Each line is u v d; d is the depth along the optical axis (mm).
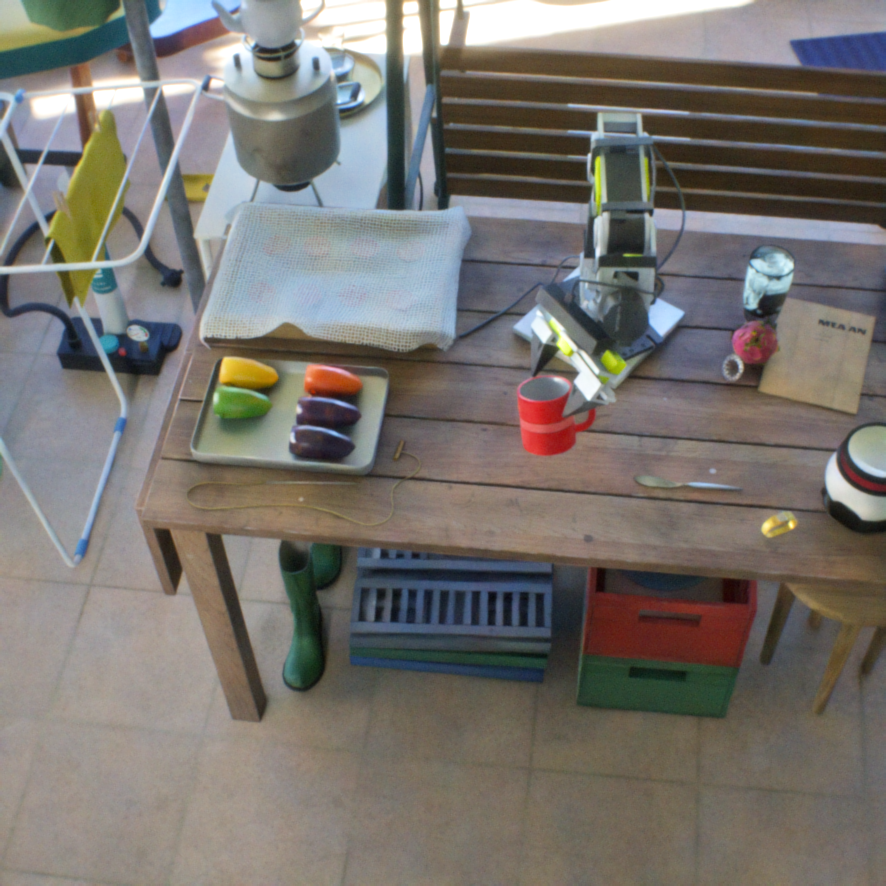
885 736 2741
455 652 2776
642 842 2613
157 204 2286
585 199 3026
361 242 2526
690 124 2781
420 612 2764
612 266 1853
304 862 2596
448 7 4321
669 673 2815
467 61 2694
